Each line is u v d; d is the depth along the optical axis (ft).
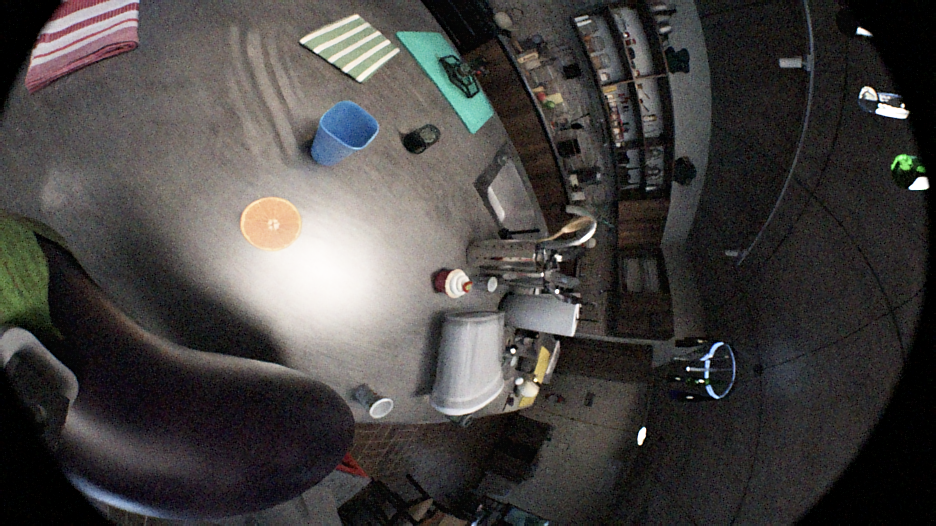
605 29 3.051
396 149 1.161
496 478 7.001
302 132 0.728
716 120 3.022
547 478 5.897
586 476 5.015
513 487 6.050
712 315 4.147
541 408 10.487
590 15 2.828
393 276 1.127
